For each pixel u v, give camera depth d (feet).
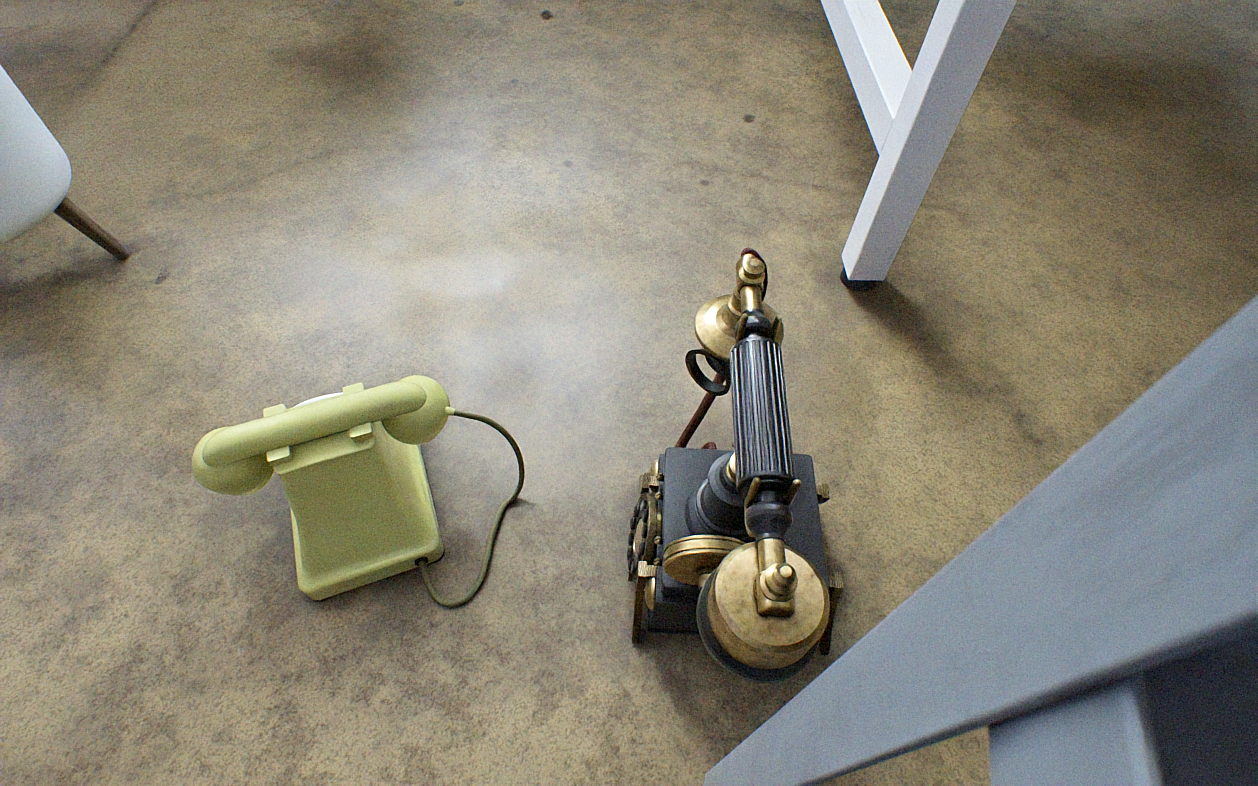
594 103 3.749
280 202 3.212
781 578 1.171
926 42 2.153
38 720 1.883
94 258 2.970
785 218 3.194
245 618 2.057
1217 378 0.223
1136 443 0.257
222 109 3.664
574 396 2.565
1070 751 0.270
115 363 2.628
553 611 2.082
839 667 0.597
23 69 3.875
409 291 2.878
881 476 2.379
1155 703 0.335
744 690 1.955
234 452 1.846
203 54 3.999
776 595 1.207
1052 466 2.412
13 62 3.918
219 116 3.625
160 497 2.292
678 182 3.344
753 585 1.273
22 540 2.195
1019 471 2.398
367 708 1.913
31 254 2.980
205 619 2.054
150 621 2.048
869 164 3.452
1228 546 0.203
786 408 1.456
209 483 1.877
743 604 1.253
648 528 1.949
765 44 4.160
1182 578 0.218
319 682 1.952
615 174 3.374
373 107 3.695
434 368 2.635
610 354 2.689
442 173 3.360
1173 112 3.775
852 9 2.890
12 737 1.858
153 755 1.836
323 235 3.079
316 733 1.874
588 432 2.470
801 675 1.982
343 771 1.820
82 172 3.326
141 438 2.429
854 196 3.298
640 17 4.343
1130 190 3.355
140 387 2.562
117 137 3.500
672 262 3.006
